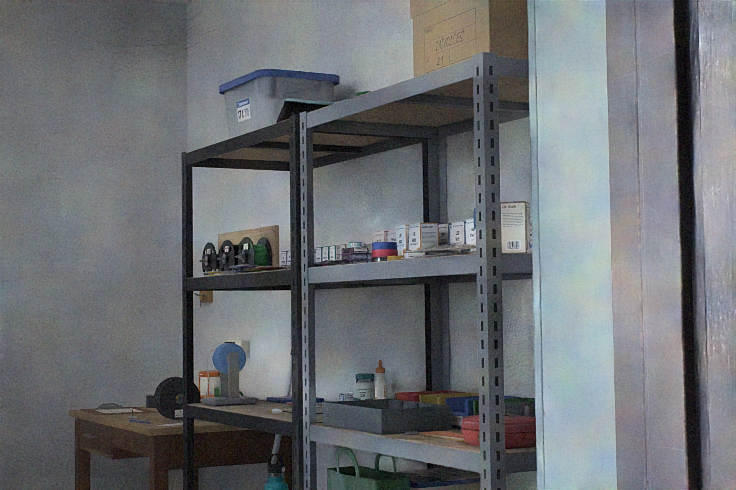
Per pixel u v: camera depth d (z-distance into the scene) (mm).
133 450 4423
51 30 5207
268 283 3607
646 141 1000
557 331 1469
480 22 2824
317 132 3493
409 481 3145
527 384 3252
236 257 4628
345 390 4139
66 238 5191
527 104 3228
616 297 1048
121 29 5348
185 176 4205
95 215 5253
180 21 5475
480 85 2657
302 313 3401
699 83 904
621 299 1043
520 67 2698
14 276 5084
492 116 2655
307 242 3382
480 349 2643
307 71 4423
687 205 971
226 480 5025
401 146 3821
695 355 966
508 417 2754
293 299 3452
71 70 5238
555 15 1480
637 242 1026
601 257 1400
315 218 4352
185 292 4191
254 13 4840
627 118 1039
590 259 1417
